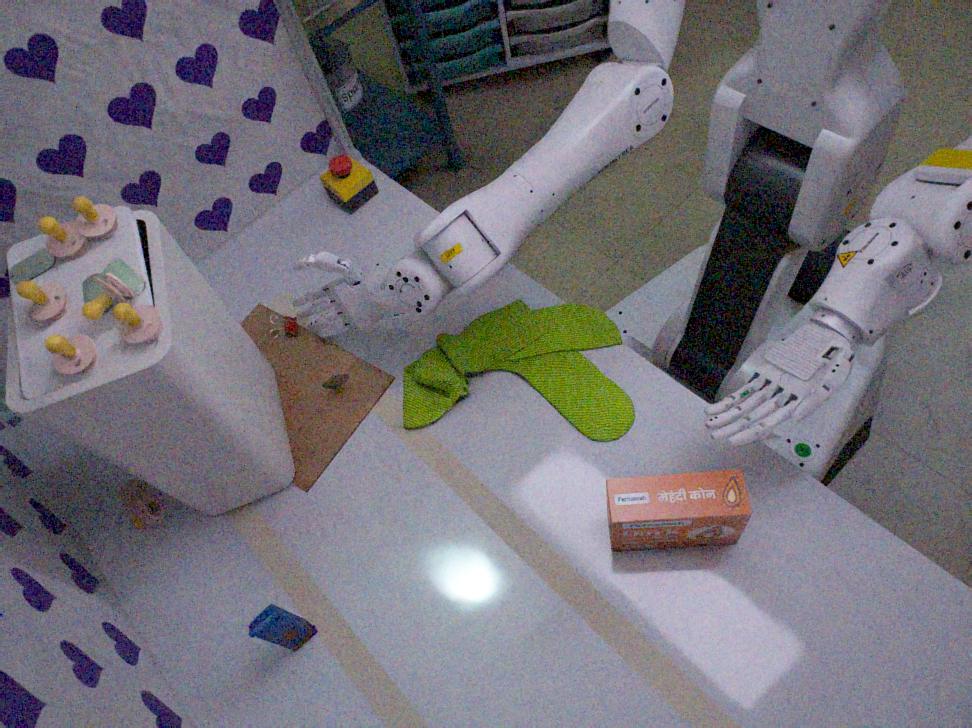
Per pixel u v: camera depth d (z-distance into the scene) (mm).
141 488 1013
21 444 1097
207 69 1047
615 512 770
